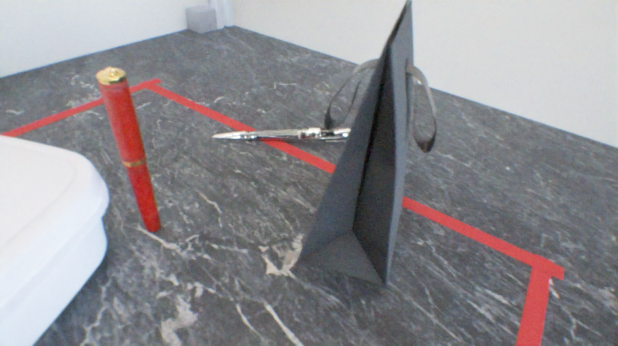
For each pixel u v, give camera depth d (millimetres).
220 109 418
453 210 310
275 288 235
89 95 421
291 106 437
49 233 177
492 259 269
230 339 206
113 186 300
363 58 557
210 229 271
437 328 222
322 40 583
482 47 454
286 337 210
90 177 208
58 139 347
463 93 494
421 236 283
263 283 238
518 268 264
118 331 204
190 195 299
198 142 361
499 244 282
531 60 429
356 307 229
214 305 222
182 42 584
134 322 209
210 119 398
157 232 265
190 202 293
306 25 587
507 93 462
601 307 242
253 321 216
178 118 395
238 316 218
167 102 422
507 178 354
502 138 416
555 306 240
